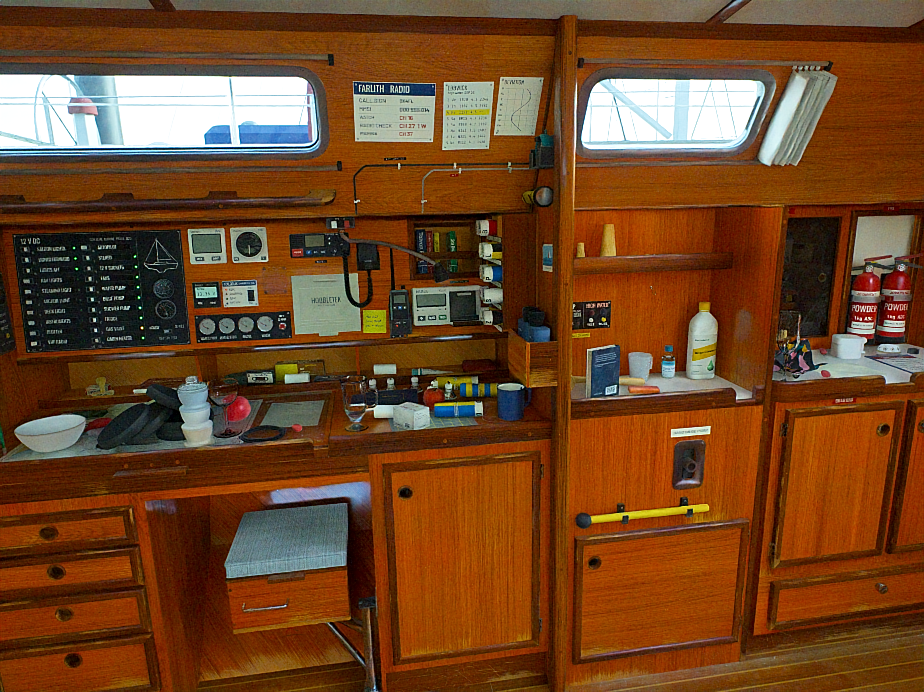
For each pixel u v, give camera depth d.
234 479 1.601
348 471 1.647
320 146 1.574
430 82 1.509
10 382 1.826
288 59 1.424
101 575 1.587
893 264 2.262
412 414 1.684
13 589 1.559
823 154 1.826
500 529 1.745
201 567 2.044
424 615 1.767
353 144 1.588
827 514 1.892
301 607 1.776
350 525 2.248
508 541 1.758
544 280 1.715
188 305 1.931
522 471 1.715
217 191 1.619
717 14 1.452
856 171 1.887
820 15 1.497
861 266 2.193
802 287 2.399
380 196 1.703
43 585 1.569
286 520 1.940
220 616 2.052
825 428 1.821
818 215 2.137
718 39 1.538
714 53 1.566
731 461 1.809
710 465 1.800
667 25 1.495
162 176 1.571
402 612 1.753
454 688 1.899
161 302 1.913
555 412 1.652
